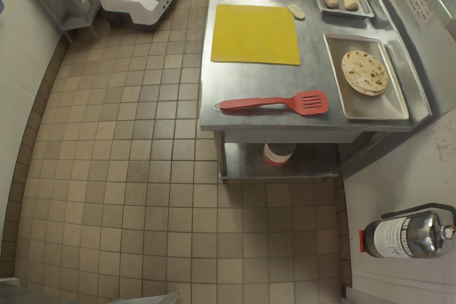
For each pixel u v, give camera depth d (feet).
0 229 4.182
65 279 4.409
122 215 4.991
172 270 4.595
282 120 2.496
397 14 2.677
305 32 2.969
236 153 4.807
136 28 7.011
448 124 2.034
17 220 4.757
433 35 2.094
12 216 4.603
